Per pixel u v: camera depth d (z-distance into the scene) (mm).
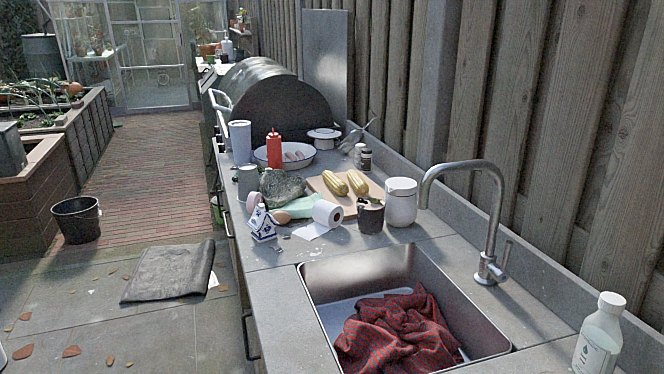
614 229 820
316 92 1941
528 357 785
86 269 2669
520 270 979
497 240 1045
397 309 1046
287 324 871
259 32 4374
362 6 1837
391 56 1634
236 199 1432
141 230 3131
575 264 941
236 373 1907
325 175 1492
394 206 1211
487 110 1183
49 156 3161
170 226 3184
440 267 1055
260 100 1860
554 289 887
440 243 1160
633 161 766
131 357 1999
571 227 929
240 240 1182
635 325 722
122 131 5590
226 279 2560
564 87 889
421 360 943
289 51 3290
